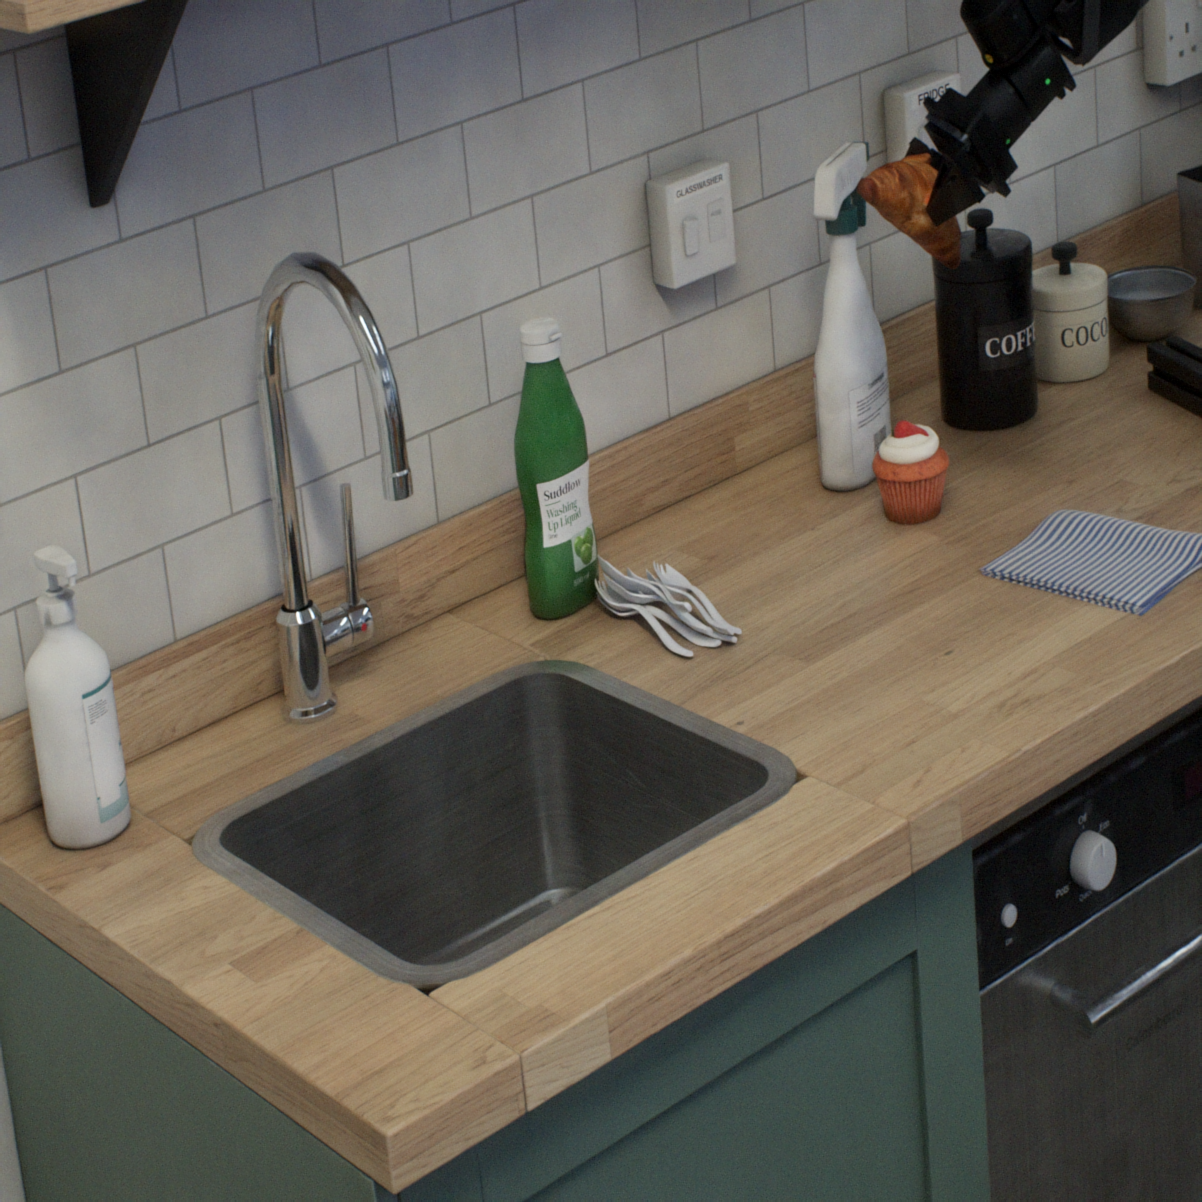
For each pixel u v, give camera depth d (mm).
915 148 2599
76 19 2060
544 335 2555
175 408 2443
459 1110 1937
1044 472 2783
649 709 2421
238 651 2518
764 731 2359
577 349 2728
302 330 2515
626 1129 2086
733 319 2856
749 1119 2183
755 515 2781
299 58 2466
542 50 2640
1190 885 2523
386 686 2537
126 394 2408
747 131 2826
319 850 2403
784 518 2765
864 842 2168
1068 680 2370
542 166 2662
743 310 2863
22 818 2395
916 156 2558
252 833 2354
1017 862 2352
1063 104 3128
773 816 2224
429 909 2493
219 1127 2114
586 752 2512
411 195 2569
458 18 2570
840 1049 2239
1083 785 2408
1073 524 2629
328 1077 1970
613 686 2471
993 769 2249
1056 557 2584
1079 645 2426
